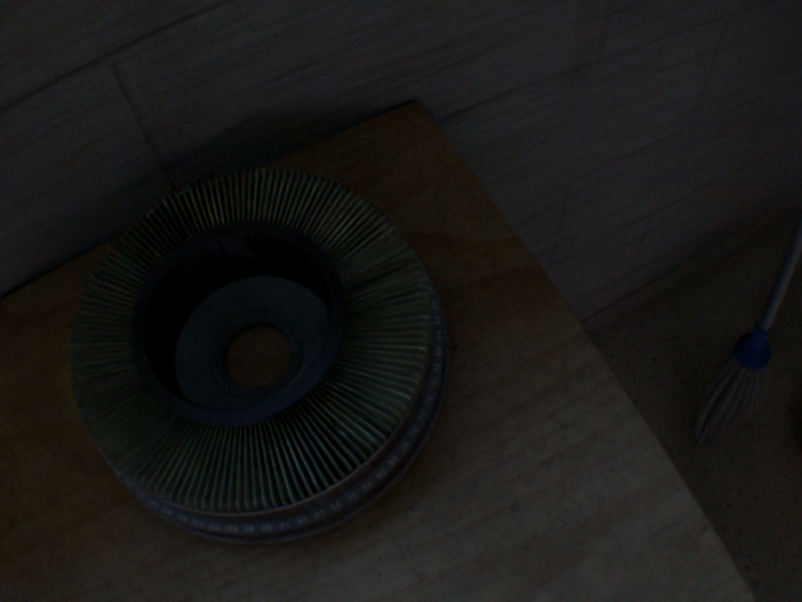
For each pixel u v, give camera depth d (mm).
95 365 402
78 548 399
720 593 364
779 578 1110
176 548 399
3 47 336
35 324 479
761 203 1292
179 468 371
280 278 472
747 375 1091
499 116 639
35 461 428
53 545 400
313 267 419
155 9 376
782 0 689
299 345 449
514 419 428
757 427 1259
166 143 471
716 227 1256
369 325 409
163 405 393
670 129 826
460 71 560
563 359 444
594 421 423
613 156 813
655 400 1305
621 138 785
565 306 462
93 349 410
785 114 978
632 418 422
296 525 379
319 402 404
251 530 378
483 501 405
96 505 413
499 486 409
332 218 439
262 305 466
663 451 411
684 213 1099
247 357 458
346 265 429
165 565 394
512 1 516
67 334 473
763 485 1202
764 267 1427
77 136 422
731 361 1107
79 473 423
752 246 1454
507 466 414
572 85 651
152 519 408
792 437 1241
